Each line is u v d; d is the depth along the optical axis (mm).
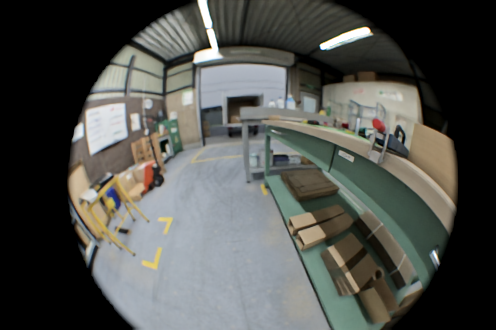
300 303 371
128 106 774
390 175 122
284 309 349
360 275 261
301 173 1190
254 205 1141
